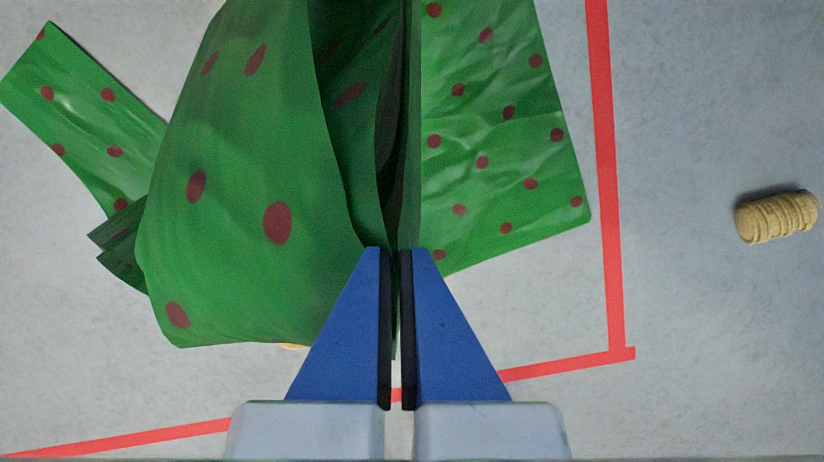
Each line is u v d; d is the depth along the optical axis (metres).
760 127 0.365
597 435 0.466
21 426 0.431
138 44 0.325
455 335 0.081
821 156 0.376
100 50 0.325
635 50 0.341
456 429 0.065
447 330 0.082
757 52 0.345
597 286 0.407
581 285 0.406
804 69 0.351
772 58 0.347
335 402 0.068
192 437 0.444
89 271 0.381
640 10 0.332
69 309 0.392
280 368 0.421
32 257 0.375
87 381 0.417
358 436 0.064
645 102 0.354
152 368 0.416
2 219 0.363
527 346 0.425
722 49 0.343
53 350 0.405
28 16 0.315
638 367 0.439
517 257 0.394
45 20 0.317
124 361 0.412
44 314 0.393
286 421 0.065
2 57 0.323
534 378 0.438
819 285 0.418
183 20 0.321
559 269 0.400
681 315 0.422
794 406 0.465
